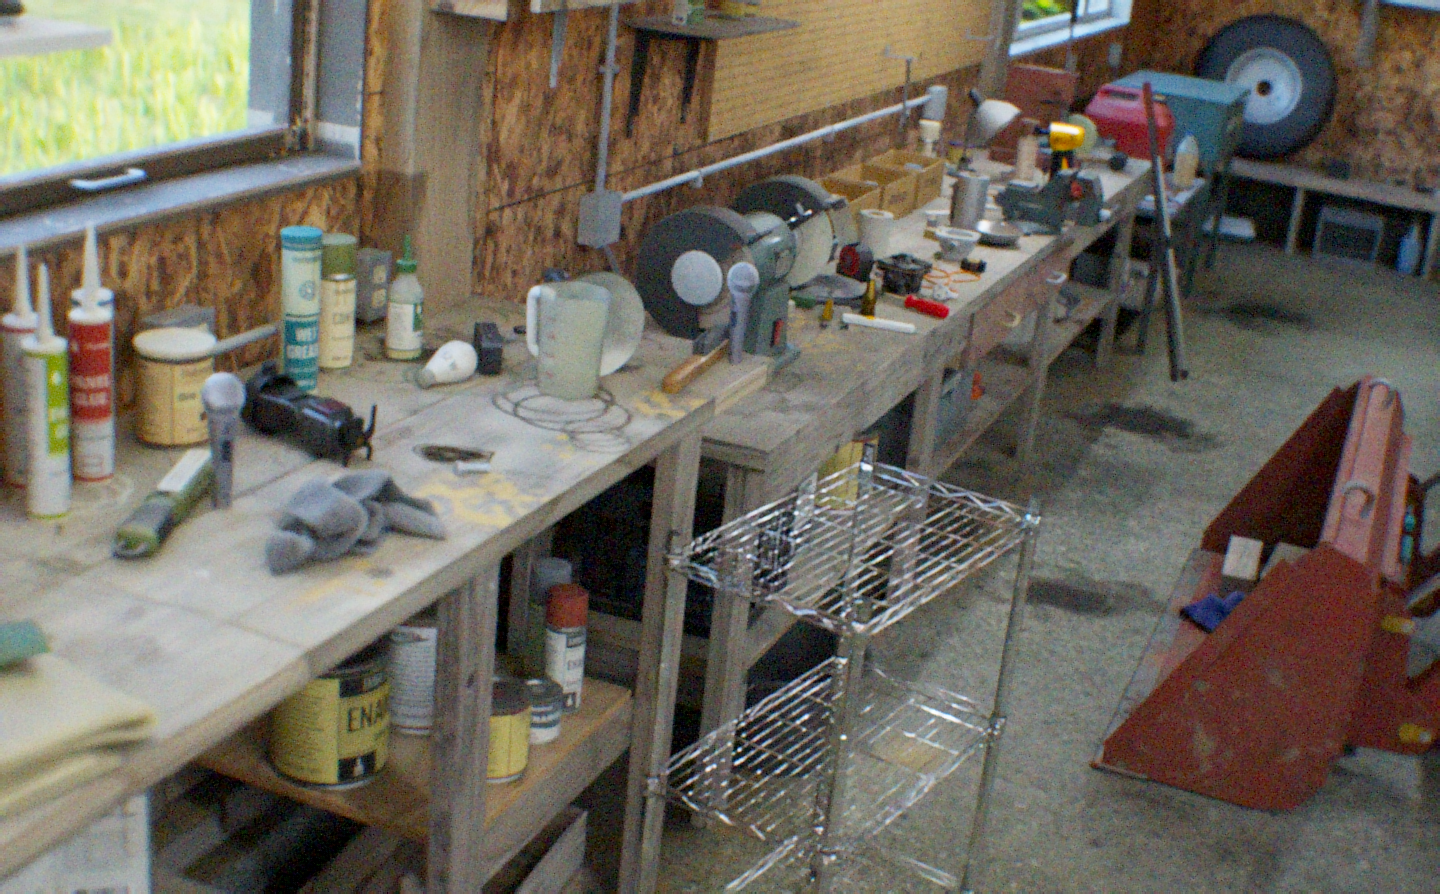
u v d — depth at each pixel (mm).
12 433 2057
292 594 1907
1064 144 5155
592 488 2366
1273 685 3500
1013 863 3316
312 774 2480
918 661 4102
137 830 1814
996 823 3448
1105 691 4051
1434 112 9198
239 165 2645
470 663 2224
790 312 3872
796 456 3193
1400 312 8143
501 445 2415
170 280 2413
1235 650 3511
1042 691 4019
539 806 2626
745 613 3241
